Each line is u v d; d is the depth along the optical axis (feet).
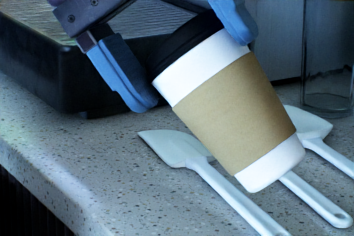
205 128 1.648
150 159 2.552
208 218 2.181
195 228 2.126
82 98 2.794
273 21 3.141
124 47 1.724
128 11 3.353
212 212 2.216
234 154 1.639
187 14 3.348
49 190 2.402
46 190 2.423
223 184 2.325
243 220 2.175
